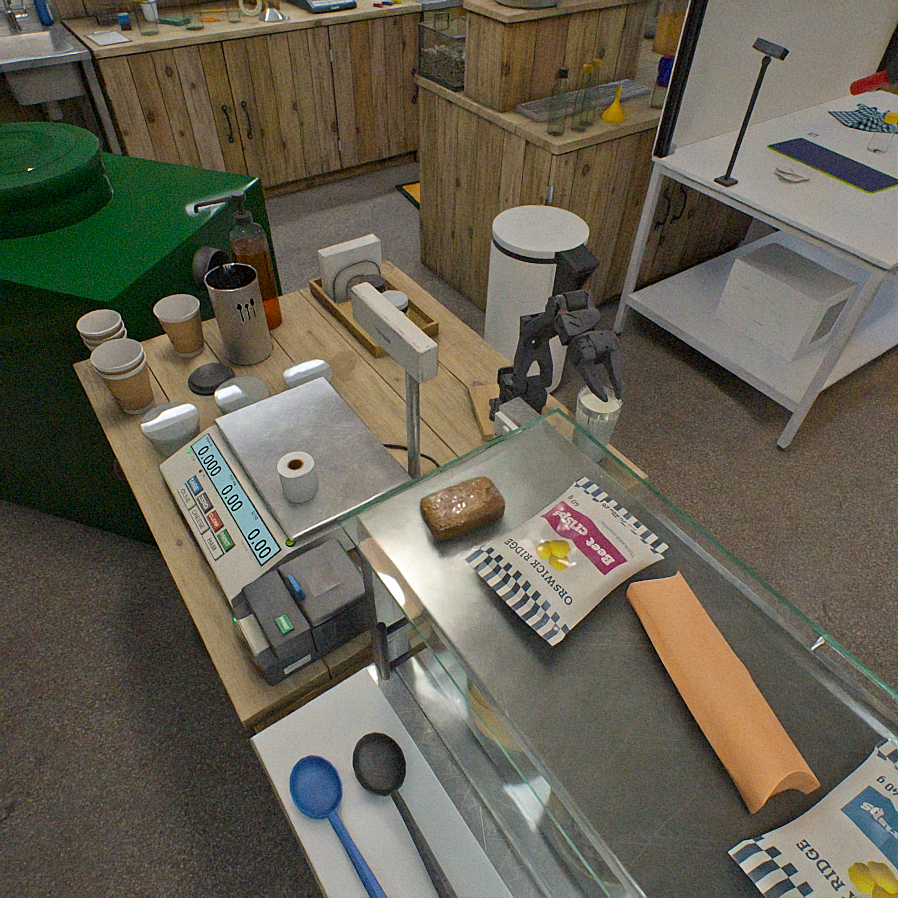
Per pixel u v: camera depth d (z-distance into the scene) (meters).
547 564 0.607
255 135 3.608
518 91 2.480
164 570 2.085
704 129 2.529
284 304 1.565
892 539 2.232
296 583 0.875
